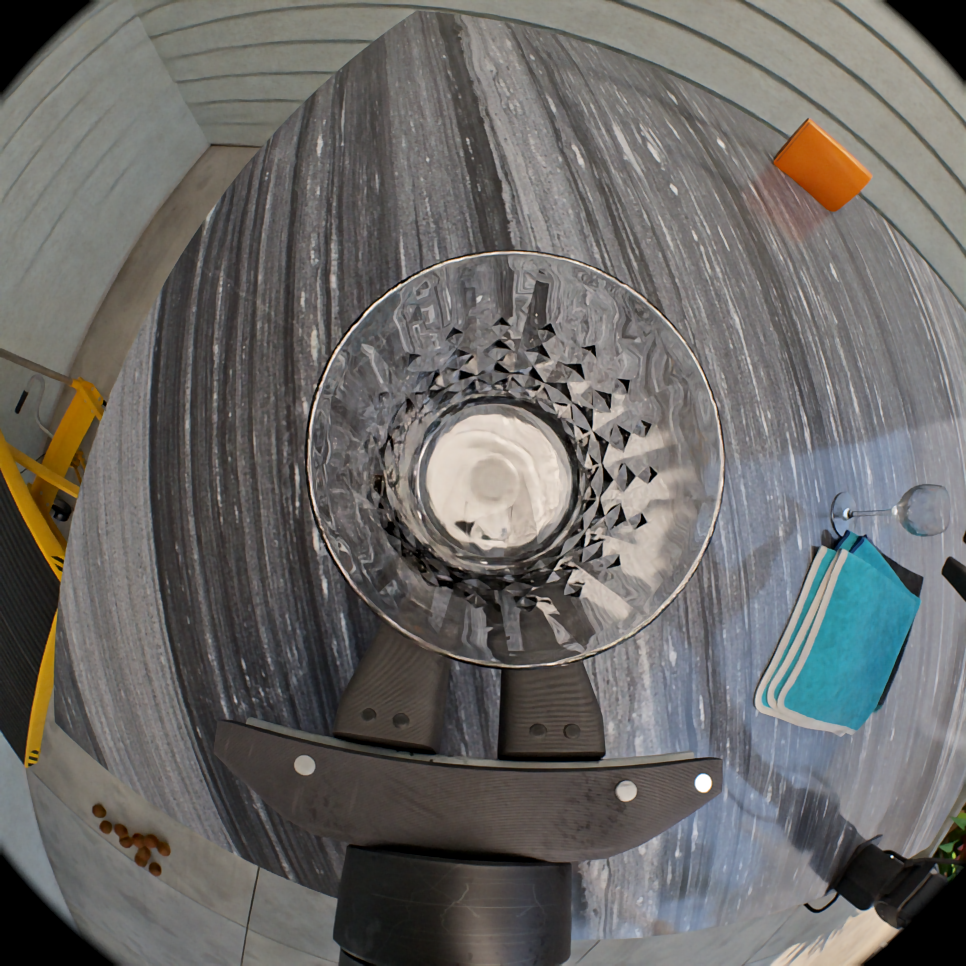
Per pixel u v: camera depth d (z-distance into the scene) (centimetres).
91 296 91.2
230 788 23.5
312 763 8.3
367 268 28.6
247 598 25.5
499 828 7.5
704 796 7.8
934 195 38.1
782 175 33.8
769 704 26.5
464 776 8.6
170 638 24.6
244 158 107.0
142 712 23.5
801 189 33.8
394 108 30.7
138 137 73.7
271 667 25.1
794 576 28.4
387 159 29.9
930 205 40.8
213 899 77.3
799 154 30.1
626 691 26.6
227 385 26.9
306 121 30.0
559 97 32.2
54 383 88.3
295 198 28.9
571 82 32.7
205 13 44.9
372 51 31.9
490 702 26.0
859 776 26.9
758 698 26.9
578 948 85.0
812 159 29.4
